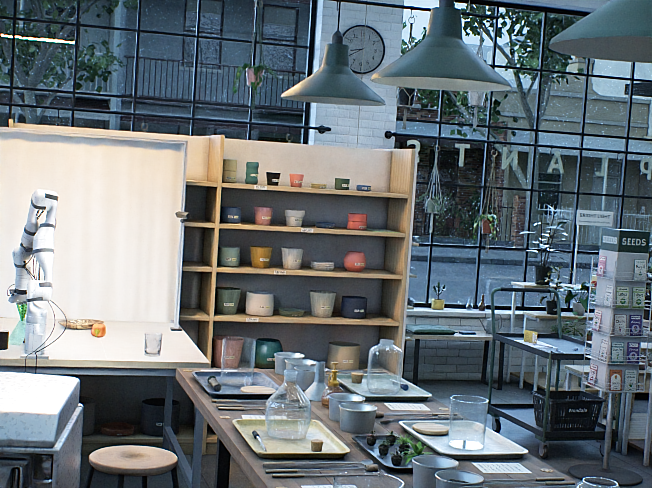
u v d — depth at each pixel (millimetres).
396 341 6860
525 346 7194
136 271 6230
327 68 3887
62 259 6131
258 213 6639
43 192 5025
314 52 9160
